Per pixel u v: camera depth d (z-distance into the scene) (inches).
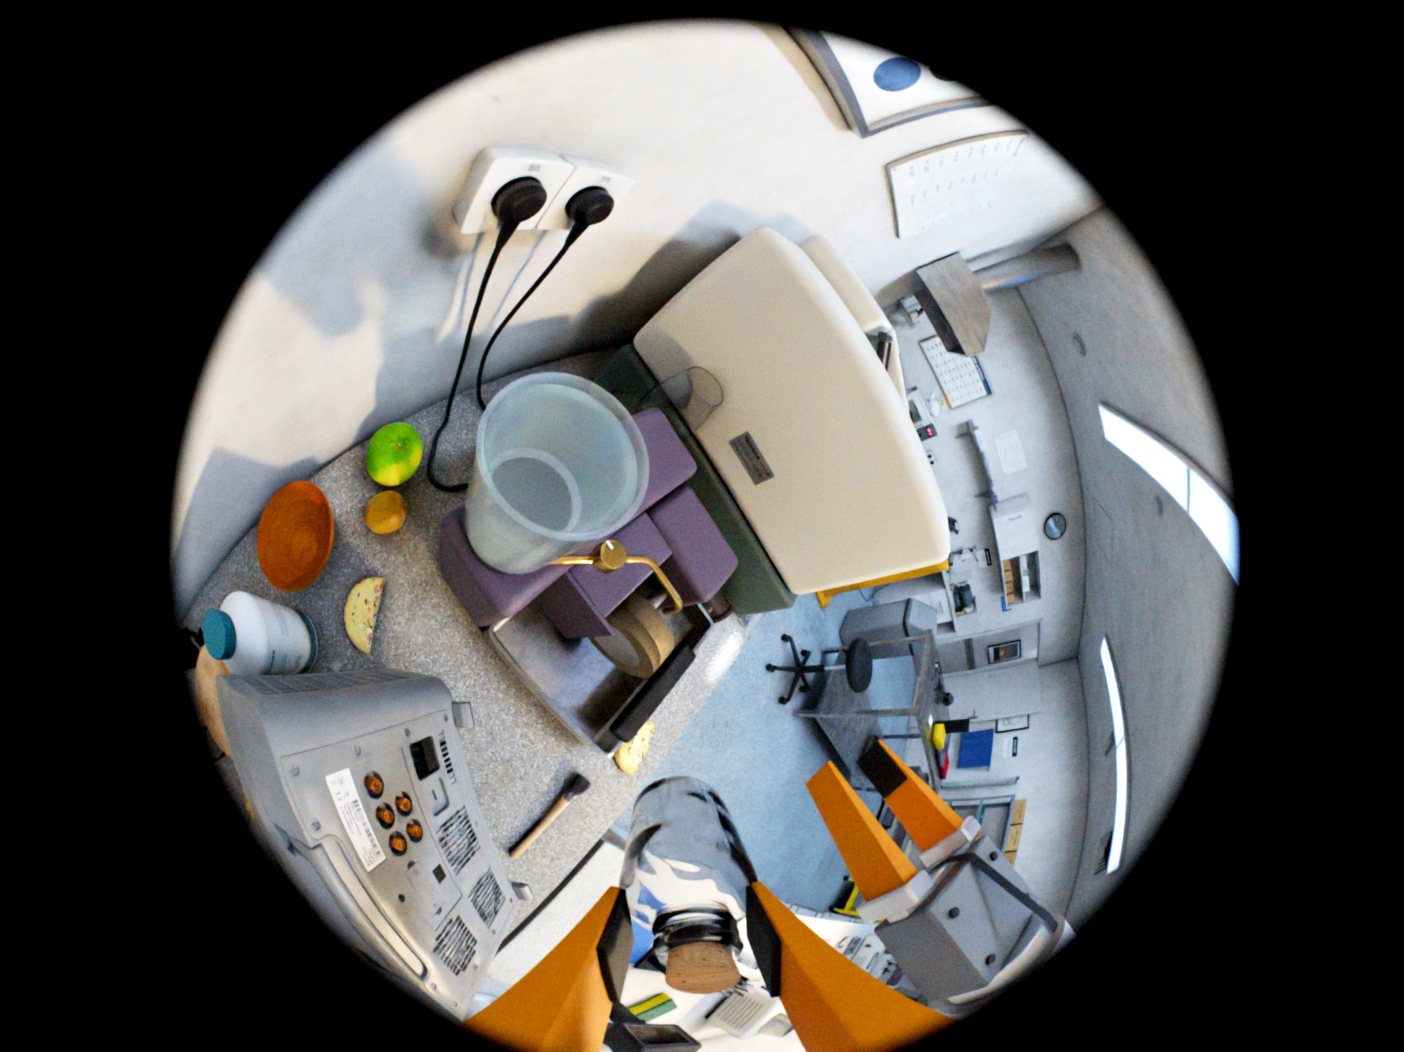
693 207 10.69
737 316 13.42
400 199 2.24
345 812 2.72
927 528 14.26
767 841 66.80
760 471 17.74
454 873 5.32
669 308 14.72
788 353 13.40
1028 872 38.69
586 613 10.98
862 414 13.27
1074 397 54.13
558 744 14.61
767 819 68.87
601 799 15.00
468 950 2.95
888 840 3.78
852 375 12.50
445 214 4.10
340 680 5.55
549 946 8.26
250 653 2.40
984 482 102.80
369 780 4.18
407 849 4.09
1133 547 37.57
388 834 3.75
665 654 13.29
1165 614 20.03
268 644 3.31
